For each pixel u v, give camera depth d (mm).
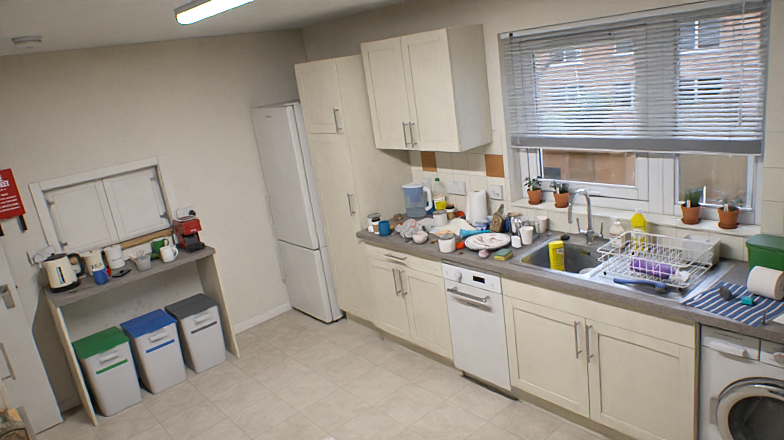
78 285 3646
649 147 2821
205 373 4141
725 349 2222
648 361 2498
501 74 3366
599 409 2776
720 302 2276
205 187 4397
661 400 2505
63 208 3835
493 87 3425
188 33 3783
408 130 3641
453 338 3486
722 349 2231
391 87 3658
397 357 3975
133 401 3849
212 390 3899
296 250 4610
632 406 2632
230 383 3955
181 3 2373
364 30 4173
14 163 3560
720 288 2309
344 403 3529
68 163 3757
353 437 3197
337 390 3680
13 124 3531
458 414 3263
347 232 4138
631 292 2471
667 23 2605
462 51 3265
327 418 3404
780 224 2459
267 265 4843
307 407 3544
